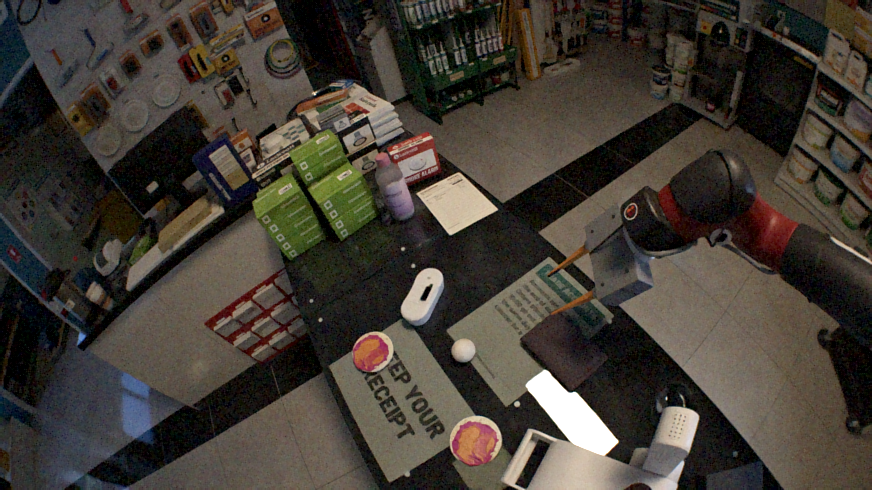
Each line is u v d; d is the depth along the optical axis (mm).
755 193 289
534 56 3260
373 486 1418
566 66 3453
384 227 958
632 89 3033
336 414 1684
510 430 573
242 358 1778
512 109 3108
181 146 1208
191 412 1829
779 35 1349
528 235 833
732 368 1308
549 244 801
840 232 1369
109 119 1605
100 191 2710
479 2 2571
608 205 2141
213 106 2127
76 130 1434
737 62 1905
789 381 1122
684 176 340
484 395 625
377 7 3041
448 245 868
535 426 567
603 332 642
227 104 2145
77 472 1543
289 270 942
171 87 1791
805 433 913
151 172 1174
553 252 787
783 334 1281
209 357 1626
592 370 580
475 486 523
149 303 1221
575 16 3167
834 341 1084
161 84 1723
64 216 2088
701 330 1487
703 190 314
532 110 3035
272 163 961
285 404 1769
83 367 2360
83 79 1258
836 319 206
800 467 823
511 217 880
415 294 744
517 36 3137
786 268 288
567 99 3068
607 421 537
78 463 1607
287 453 1583
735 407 1189
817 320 1215
